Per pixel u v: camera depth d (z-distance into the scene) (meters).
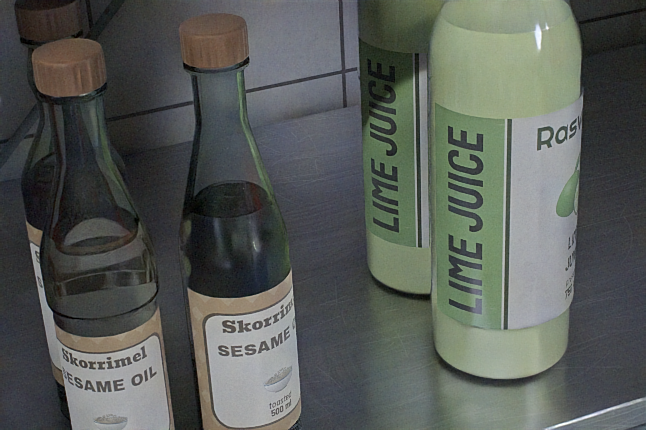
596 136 1.006
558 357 0.745
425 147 0.766
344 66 1.088
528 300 0.710
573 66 0.664
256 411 0.654
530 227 0.688
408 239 0.798
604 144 0.993
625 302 0.804
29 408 0.739
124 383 0.620
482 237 0.693
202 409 0.665
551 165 0.676
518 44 0.645
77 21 0.625
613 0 1.163
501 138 0.663
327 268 0.856
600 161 0.969
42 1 0.622
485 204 0.683
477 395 0.729
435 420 0.712
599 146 0.991
